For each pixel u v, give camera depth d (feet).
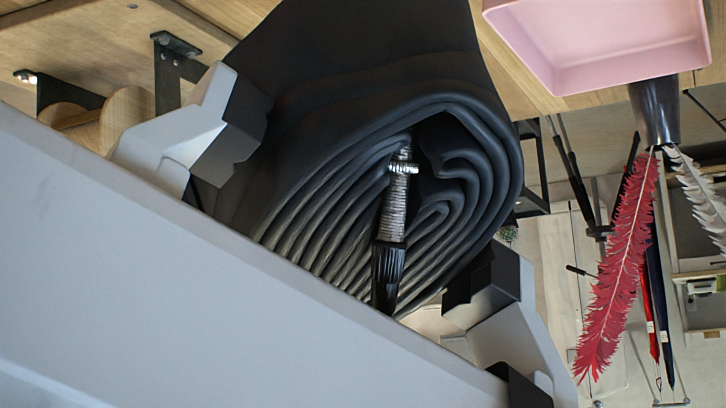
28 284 0.351
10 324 0.337
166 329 0.381
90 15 2.616
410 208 0.587
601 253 11.727
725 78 3.954
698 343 19.458
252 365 0.400
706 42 3.029
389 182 0.547
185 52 2.932
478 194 0.574
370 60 0.536
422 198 0.571
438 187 0.569
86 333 0.356
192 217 0.427
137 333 0.371
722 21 3.231
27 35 2.728
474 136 0.529
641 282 18.719
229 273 0.420
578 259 20.369
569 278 20.377
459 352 21.350
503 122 0.524
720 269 17.518
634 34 3.260
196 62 3.047
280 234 0.570
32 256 0.358
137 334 0.371
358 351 0.448
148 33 2.786
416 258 0.618
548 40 3.254
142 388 0.359
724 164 17.956
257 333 0.412
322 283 0.461
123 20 2.671
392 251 0.568
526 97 4.010
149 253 0.397
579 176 12.498
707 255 19.666
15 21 2.663
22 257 0.355
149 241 0.400
